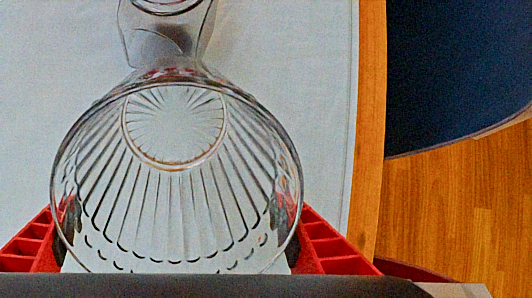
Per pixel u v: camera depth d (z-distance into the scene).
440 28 0.415
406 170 0.996
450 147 0.972
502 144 0.944
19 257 0.116
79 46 0.348
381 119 0.316
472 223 0.975
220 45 0.331
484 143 0.954
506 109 0.292
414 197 0.998
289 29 0.321
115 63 0.344
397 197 1.005
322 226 0.118
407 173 0.996
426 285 0.067
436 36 0.424
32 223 0.130
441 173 0.981
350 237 0.327
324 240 0.110
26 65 0.355
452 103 0.384
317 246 0.112
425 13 0.441
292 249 0.118
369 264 0.100
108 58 0.345
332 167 0.324
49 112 0.355
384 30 0.309
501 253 0.966
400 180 1.001
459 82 0.381
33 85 0.356
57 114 0.354
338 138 0.322
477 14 0.349
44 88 0.354
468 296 0.064
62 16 0.348
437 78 0.423
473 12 0.355
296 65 0.323
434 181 0.986
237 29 0.327
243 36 0.327
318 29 0.317
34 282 0.051
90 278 0.052
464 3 0.368
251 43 0.327
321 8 0.315
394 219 1.010
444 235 0.991
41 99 0.355
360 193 0.323
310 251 0.107
